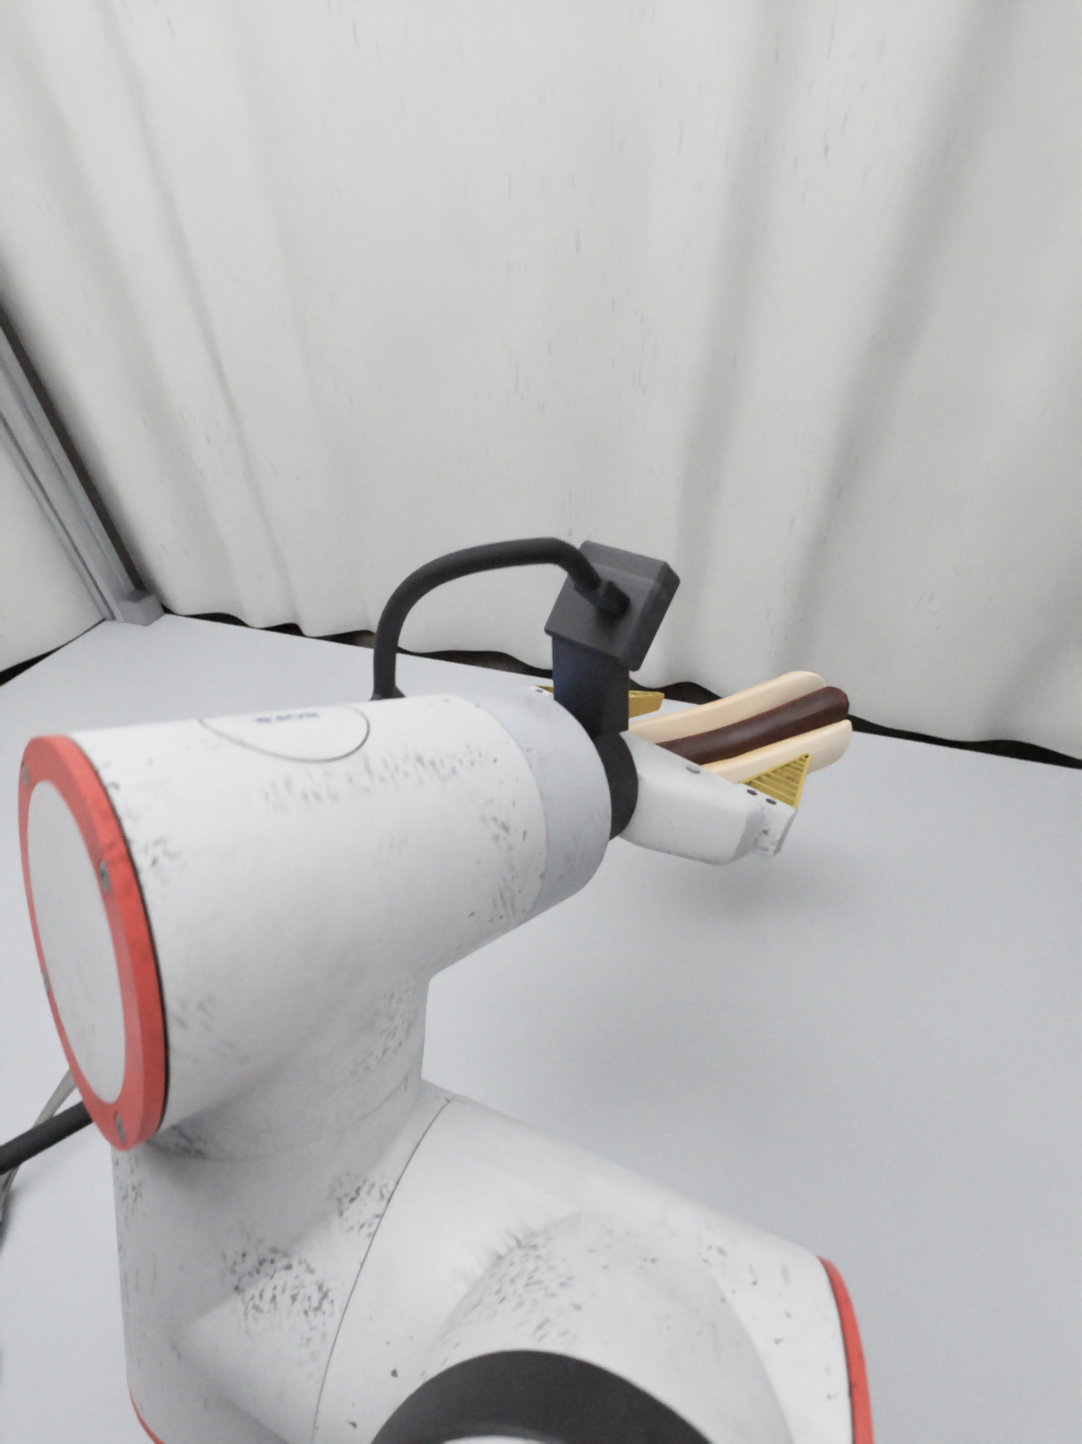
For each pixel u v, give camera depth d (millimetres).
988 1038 387
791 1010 407
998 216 377
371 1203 139
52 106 511
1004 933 440
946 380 436
